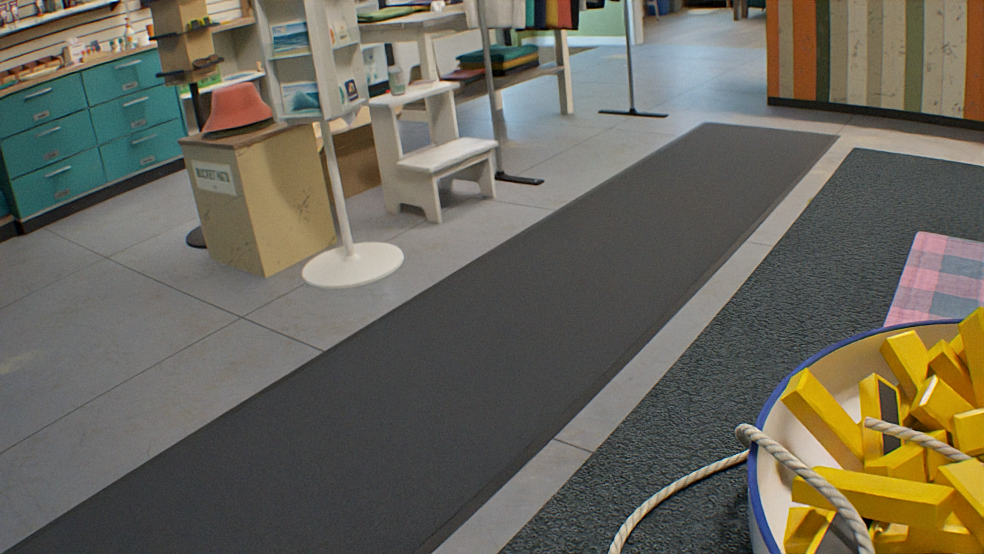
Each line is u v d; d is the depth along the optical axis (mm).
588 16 7245
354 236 2889
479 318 2141
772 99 4224
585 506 302
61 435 1741
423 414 1724
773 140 3540
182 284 2629
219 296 2490
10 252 3307
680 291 2162
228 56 4892
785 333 410
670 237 2541
